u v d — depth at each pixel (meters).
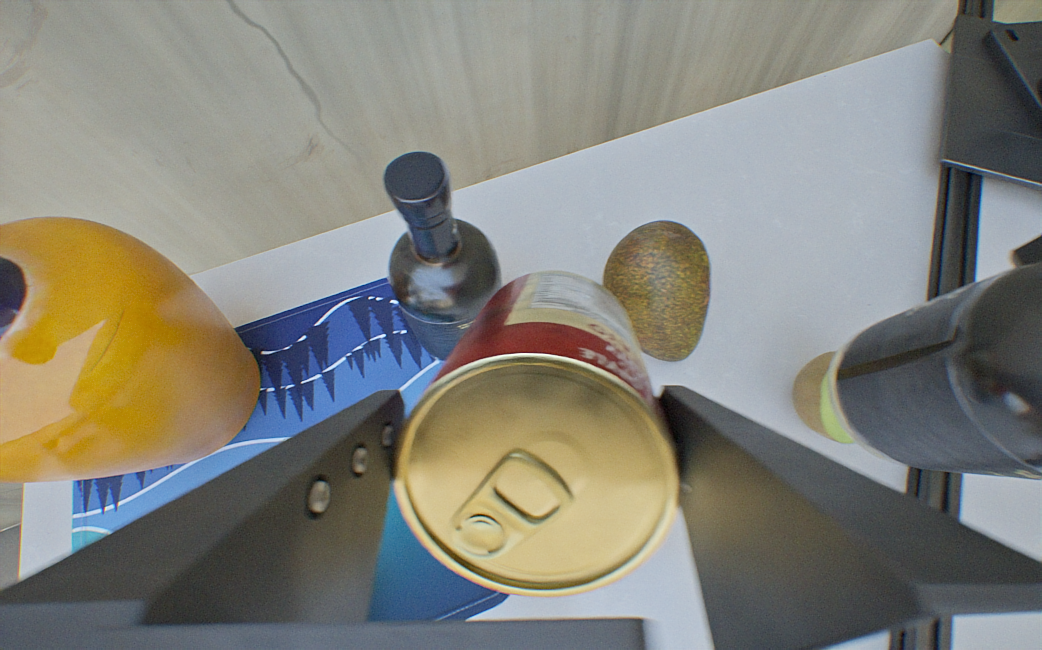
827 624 0.064
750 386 0.330
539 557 0.140
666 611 0.279
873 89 0.435
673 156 0.412
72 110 0.426
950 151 0.371
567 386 0.121
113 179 0.496
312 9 0.429
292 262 0.382
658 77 0.665
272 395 0.336
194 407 0.260
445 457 0.132
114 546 0.059
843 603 0.061
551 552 0.139
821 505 0.066
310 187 0.601
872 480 0.075
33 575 0.053
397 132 0.579
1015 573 0.051
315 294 0.370
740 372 0.334
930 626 0.257
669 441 0.121
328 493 0.091
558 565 0.141
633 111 0.705
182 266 0.635
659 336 0.297
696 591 0.282
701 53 0.656
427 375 0.338
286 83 0.477
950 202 0.364
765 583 0.081
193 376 0.251
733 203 0.390
